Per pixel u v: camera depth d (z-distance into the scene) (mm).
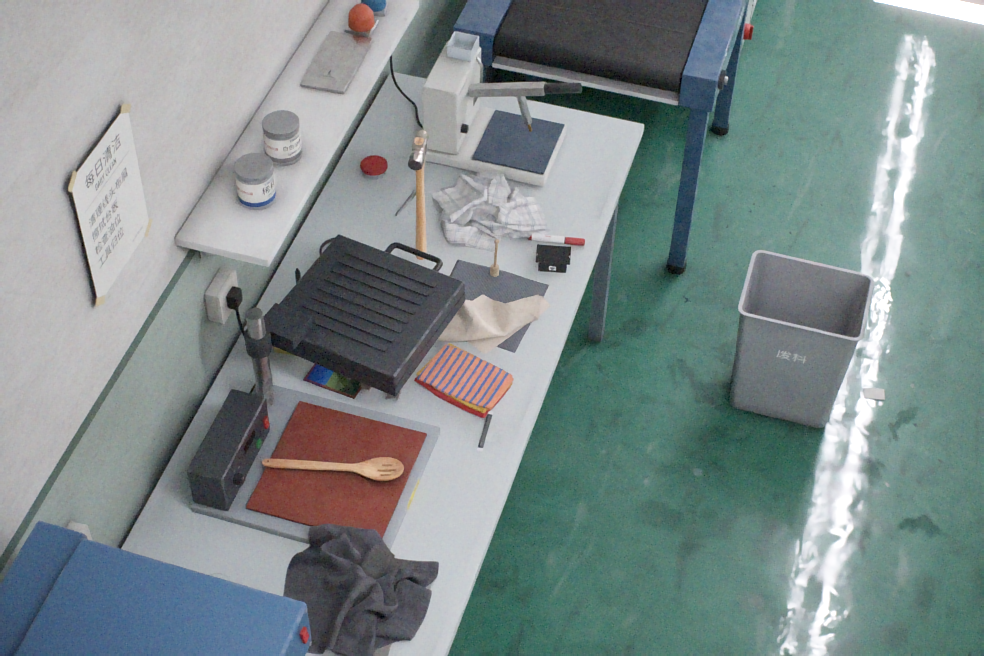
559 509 4159
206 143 3063
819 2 5763
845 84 5428
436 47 4585
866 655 3864
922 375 4507
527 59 4234
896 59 5536
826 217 4957
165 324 3080
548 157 3852
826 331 4370
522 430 3321
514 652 3857
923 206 5005
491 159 3842
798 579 4018
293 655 2406
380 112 4029
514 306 3538
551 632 3899
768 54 5534
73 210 2571
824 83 5428
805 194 5030
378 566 3046
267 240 3018
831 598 3979
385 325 3244
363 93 3329
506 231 3729
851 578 4022
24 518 2657
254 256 2987
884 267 4809
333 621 2969
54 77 2396
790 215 4960
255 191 3038
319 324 3243
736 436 4340
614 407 4404
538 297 3547
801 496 4201
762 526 4132
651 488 4212
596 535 4104
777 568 4041
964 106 5364
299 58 3409
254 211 3073
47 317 2571
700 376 4489
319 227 3733
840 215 4965
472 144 3889
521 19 4283
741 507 4174
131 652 2345
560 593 3978
